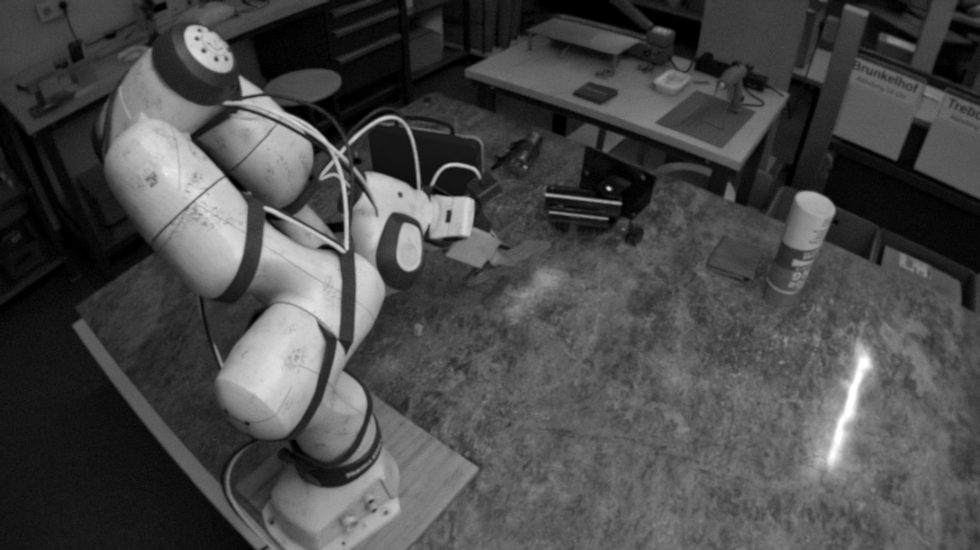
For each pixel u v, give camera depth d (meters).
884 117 1.819
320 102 3.103
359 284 0.664
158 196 0.526
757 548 0.783
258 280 0.603
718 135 1.501
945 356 1.037
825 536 0.784
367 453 0.757
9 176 2.082
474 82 1.856
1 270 2.191
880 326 1.110
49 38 2.117
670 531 0.816
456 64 3.952
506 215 1.397
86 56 2.026
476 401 1.004
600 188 1.274
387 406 0.980
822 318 1.133
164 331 1.122
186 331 1.123
